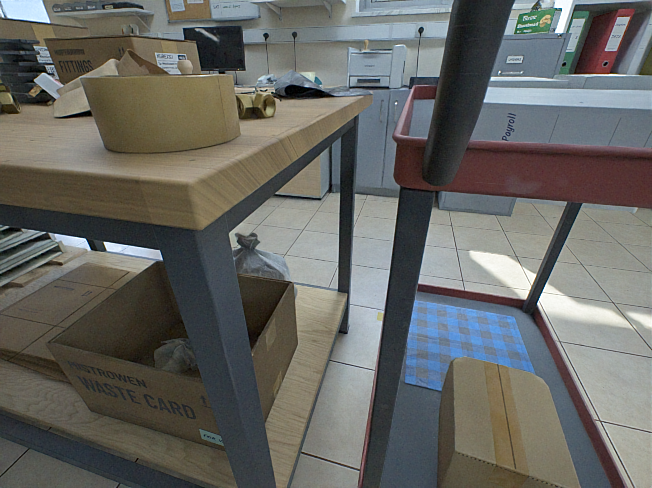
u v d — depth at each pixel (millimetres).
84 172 177
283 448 617
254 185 227
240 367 311
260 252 924
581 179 182
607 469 585
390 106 2009
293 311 766
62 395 721
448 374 645
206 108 219
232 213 268
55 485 733
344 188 861
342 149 808
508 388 565
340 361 1038
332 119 422
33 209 259
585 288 1371
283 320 697
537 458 464
